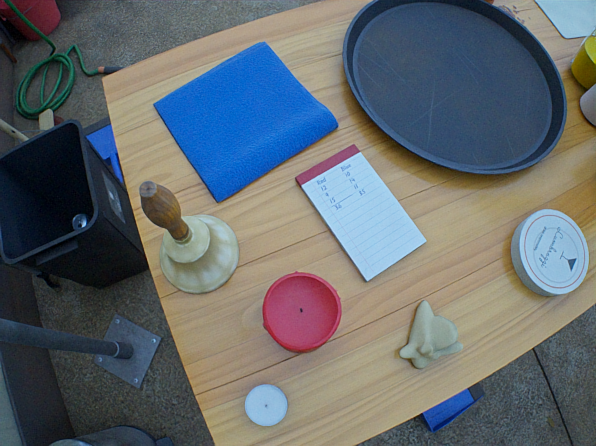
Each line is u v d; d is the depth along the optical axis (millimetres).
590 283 407
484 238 425
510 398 1167
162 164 452
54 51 1554
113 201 1060
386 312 400
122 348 1130
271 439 359
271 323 310
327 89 485
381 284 409
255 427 363
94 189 881
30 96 1550
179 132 460
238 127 461
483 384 1186
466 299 404
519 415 1147
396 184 445
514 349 385
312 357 386
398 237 417
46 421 1001
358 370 381
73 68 1538
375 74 487
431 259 417
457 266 415
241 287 408
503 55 505
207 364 382
